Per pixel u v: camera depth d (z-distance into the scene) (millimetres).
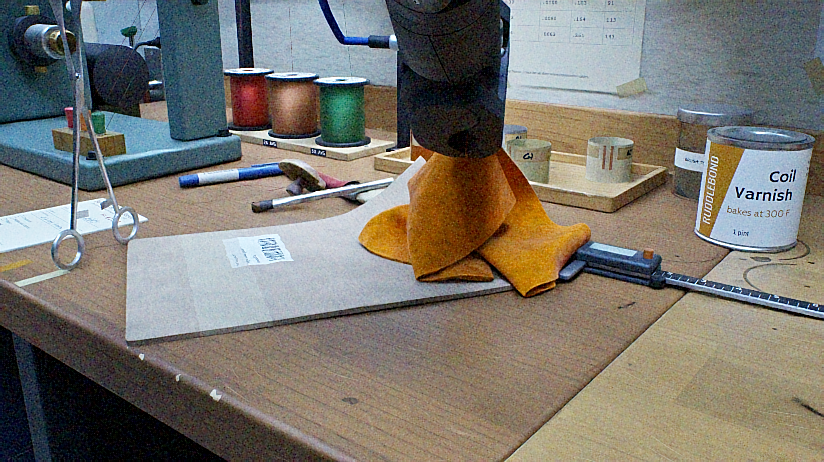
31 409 646
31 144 900
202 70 915
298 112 1053
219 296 529
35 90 1058
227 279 559
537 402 402
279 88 1044
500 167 594
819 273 589
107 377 489
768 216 624
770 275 584
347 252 618
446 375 430
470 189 574
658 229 697
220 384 419
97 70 1141
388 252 609
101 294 543
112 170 829
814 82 816
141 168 858
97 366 494
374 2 1180
